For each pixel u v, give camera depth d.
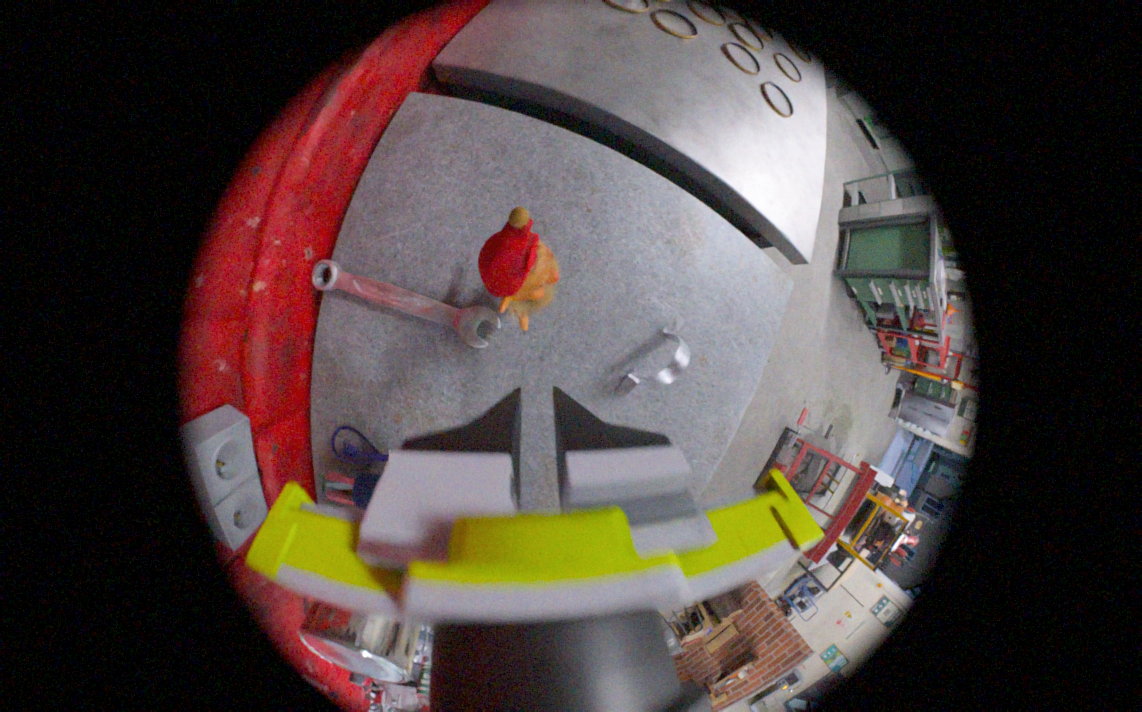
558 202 0.258
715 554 0.058
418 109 0.186
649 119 0.239
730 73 0.219
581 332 0.305
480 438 0.079
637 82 0.218
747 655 1.522
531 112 0.309
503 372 0.301
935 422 1.546
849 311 1.565
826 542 1.038
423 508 0.053
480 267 0.157
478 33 0.155
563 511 0.085
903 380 2.295
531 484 0.348
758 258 0.320
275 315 0.174
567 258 0.278
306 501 0.057
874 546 0.951
